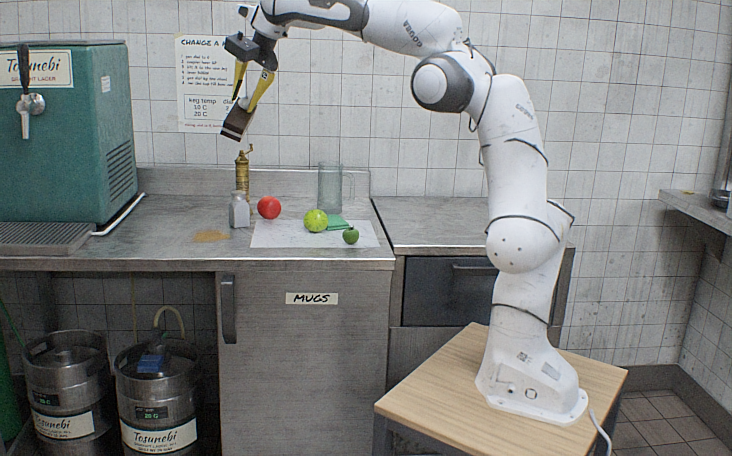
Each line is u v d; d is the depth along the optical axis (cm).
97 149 148.8
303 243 150.7
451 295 159.0
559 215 111.6
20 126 144.7
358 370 154.7
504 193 106.1
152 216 168.7
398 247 153.1
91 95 144.5
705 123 204.0
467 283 158.3
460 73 104.2
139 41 178.6
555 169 203.9
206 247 145.9
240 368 151.2
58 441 170.4
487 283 158.9
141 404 162.4
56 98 143.6
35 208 151.3
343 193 197.0
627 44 192.9
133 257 137.6
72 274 199.0
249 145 175.7
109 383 179.7
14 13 172.0
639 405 226.1
